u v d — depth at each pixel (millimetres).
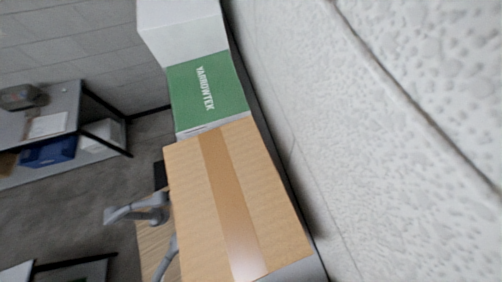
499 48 71
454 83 84
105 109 2649
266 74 392
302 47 200
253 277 281
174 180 351
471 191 92
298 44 207
